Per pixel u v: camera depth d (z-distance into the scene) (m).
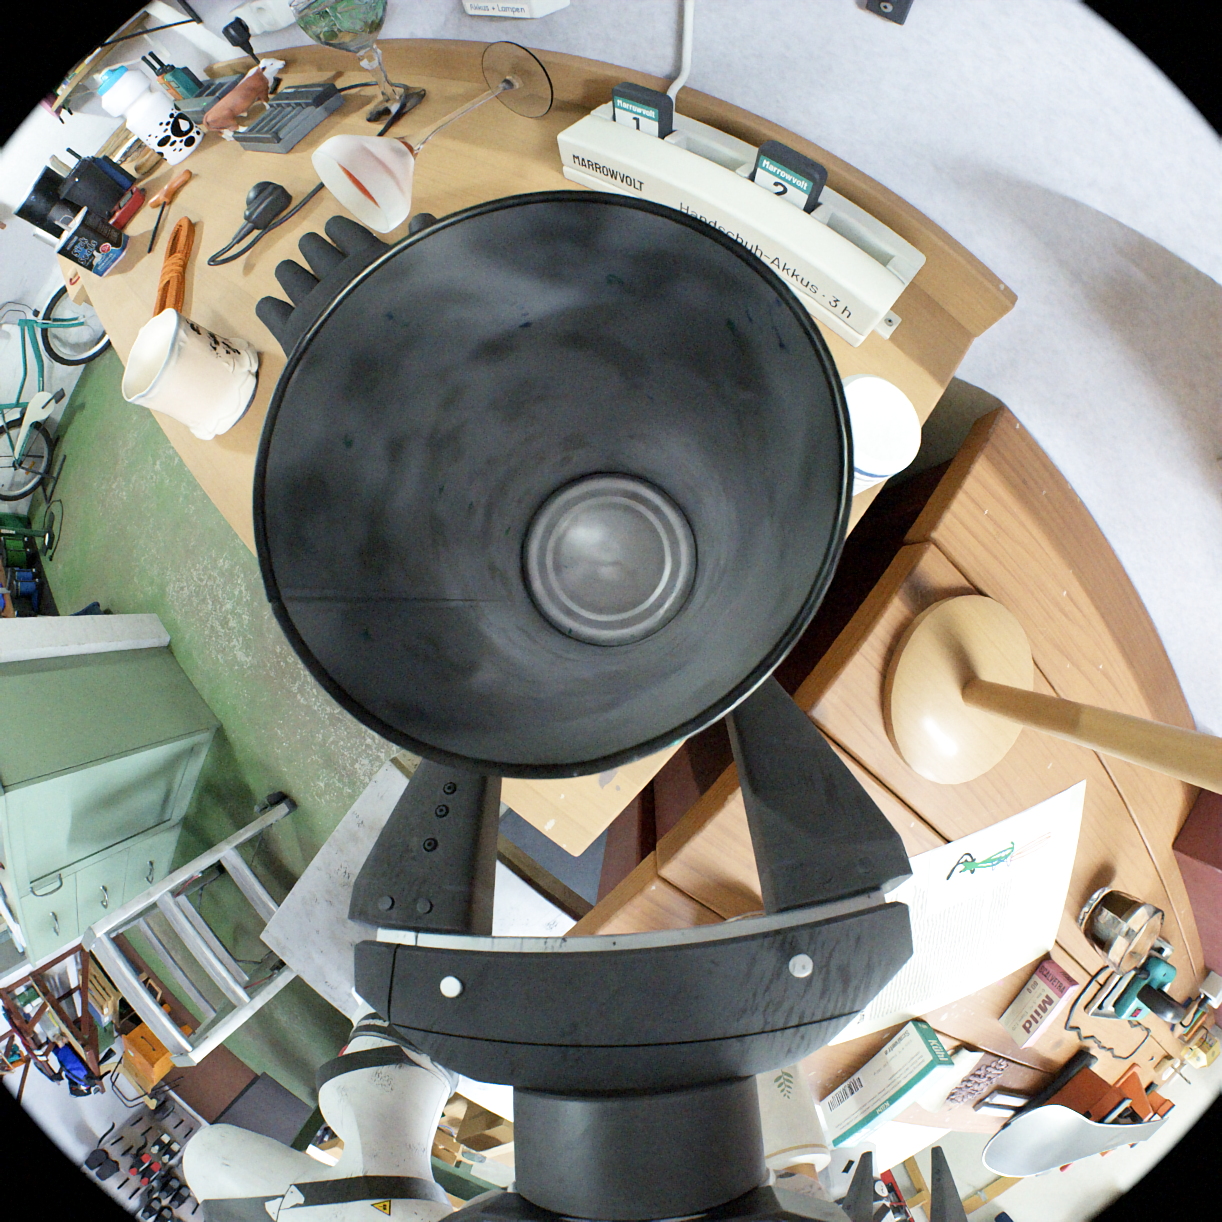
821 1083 0.305
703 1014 0.081
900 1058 0.271
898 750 0.288
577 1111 0.059
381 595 0.106
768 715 0.149
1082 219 0.112
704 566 0.222
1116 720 0.141
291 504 0.077
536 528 0.262
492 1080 0.072
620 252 0.079
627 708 0.094
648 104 0.186
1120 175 0.069
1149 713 0.276
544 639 0.215
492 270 0.083
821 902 0.105
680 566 0.259
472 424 0.143
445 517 0.156
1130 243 0.096
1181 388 0.128
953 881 0.293
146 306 0.287
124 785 0.856
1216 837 0.207
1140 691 0.277
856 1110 0.259
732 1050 0.073
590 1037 0.079
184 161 0.286
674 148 0.210
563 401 0.160
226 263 0.265
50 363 1.067
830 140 0.192
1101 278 0.132
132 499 1.270
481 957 0.095
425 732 0.072
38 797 0.519
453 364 0.110
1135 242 0.093
